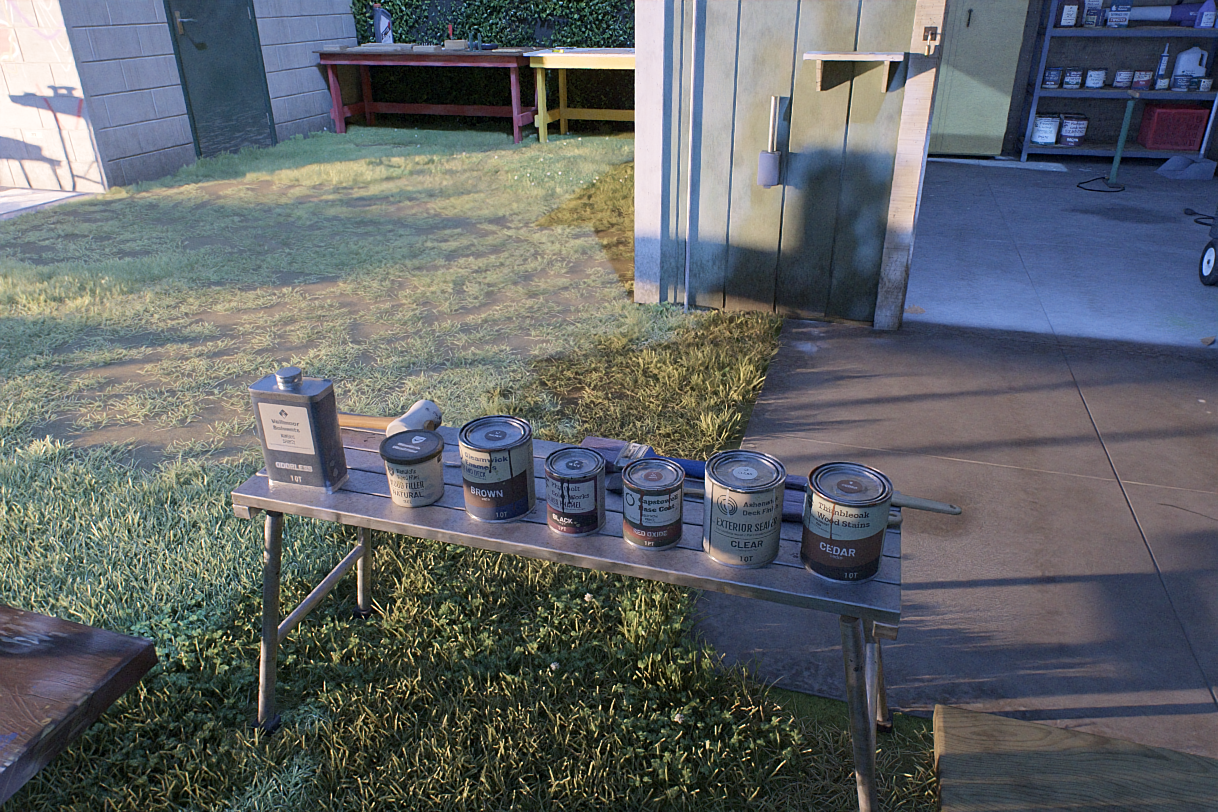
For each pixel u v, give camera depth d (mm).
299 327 3368
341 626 1717
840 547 1079
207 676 1594
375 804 1388
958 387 2793
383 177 5963
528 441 1215
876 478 1107
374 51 7253
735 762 1427
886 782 1418
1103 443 2445
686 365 2958
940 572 1912
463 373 2918
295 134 7365
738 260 3338
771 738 1464
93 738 1482
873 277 3212
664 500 1138
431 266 4090
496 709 1501
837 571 1096
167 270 4029
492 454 1185
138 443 2513
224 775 1409
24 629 1111
